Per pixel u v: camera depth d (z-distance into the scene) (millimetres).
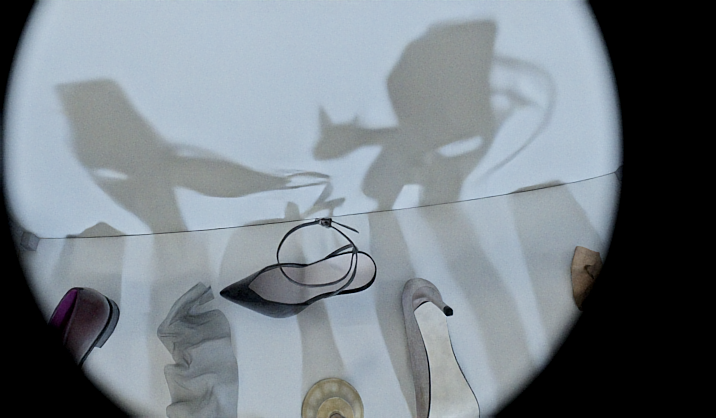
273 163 358
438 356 305
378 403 324
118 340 364
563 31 245
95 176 337
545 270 420
